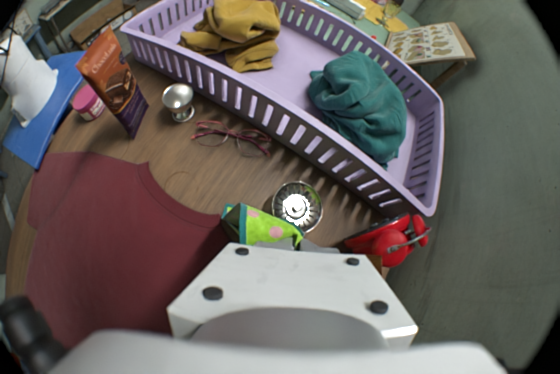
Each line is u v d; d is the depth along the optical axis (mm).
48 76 219
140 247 263
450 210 287
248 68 371
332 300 55
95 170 271
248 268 74
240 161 335
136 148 302
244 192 324
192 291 53
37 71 170
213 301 50
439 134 329
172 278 263
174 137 322
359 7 575
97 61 145
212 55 375
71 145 269
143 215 276
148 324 232
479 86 288
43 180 231
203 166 320
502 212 164
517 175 148
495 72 222
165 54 282
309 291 60
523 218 117
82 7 806
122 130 303
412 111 460
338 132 344
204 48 352
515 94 158
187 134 328
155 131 317
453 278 205
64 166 253
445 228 280
